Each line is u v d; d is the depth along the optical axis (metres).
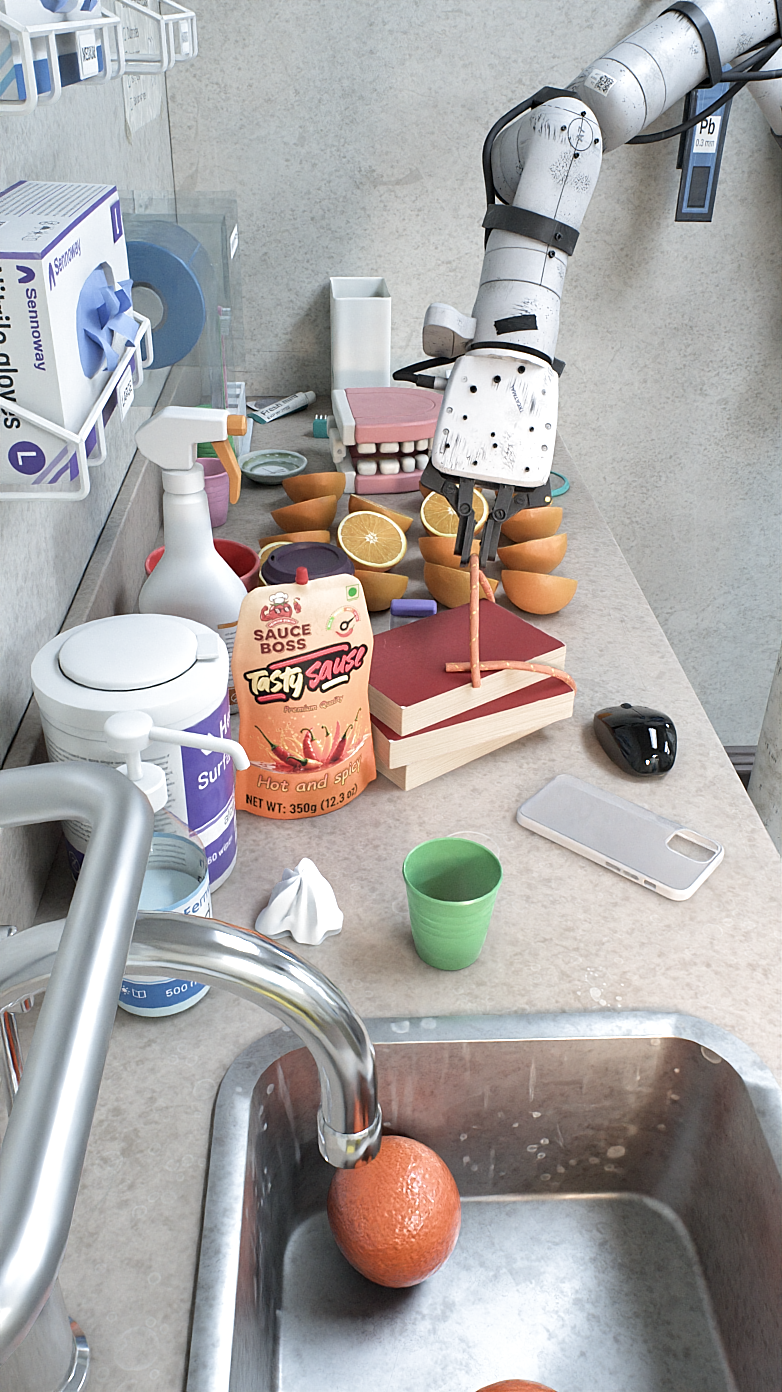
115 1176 0.609
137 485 1.198
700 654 2.092
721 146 1.534
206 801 0.754
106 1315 0.545
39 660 0.732
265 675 0.815
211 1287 0.553
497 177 0.947
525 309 0.905
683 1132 0.719
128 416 1.253
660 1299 0.699
